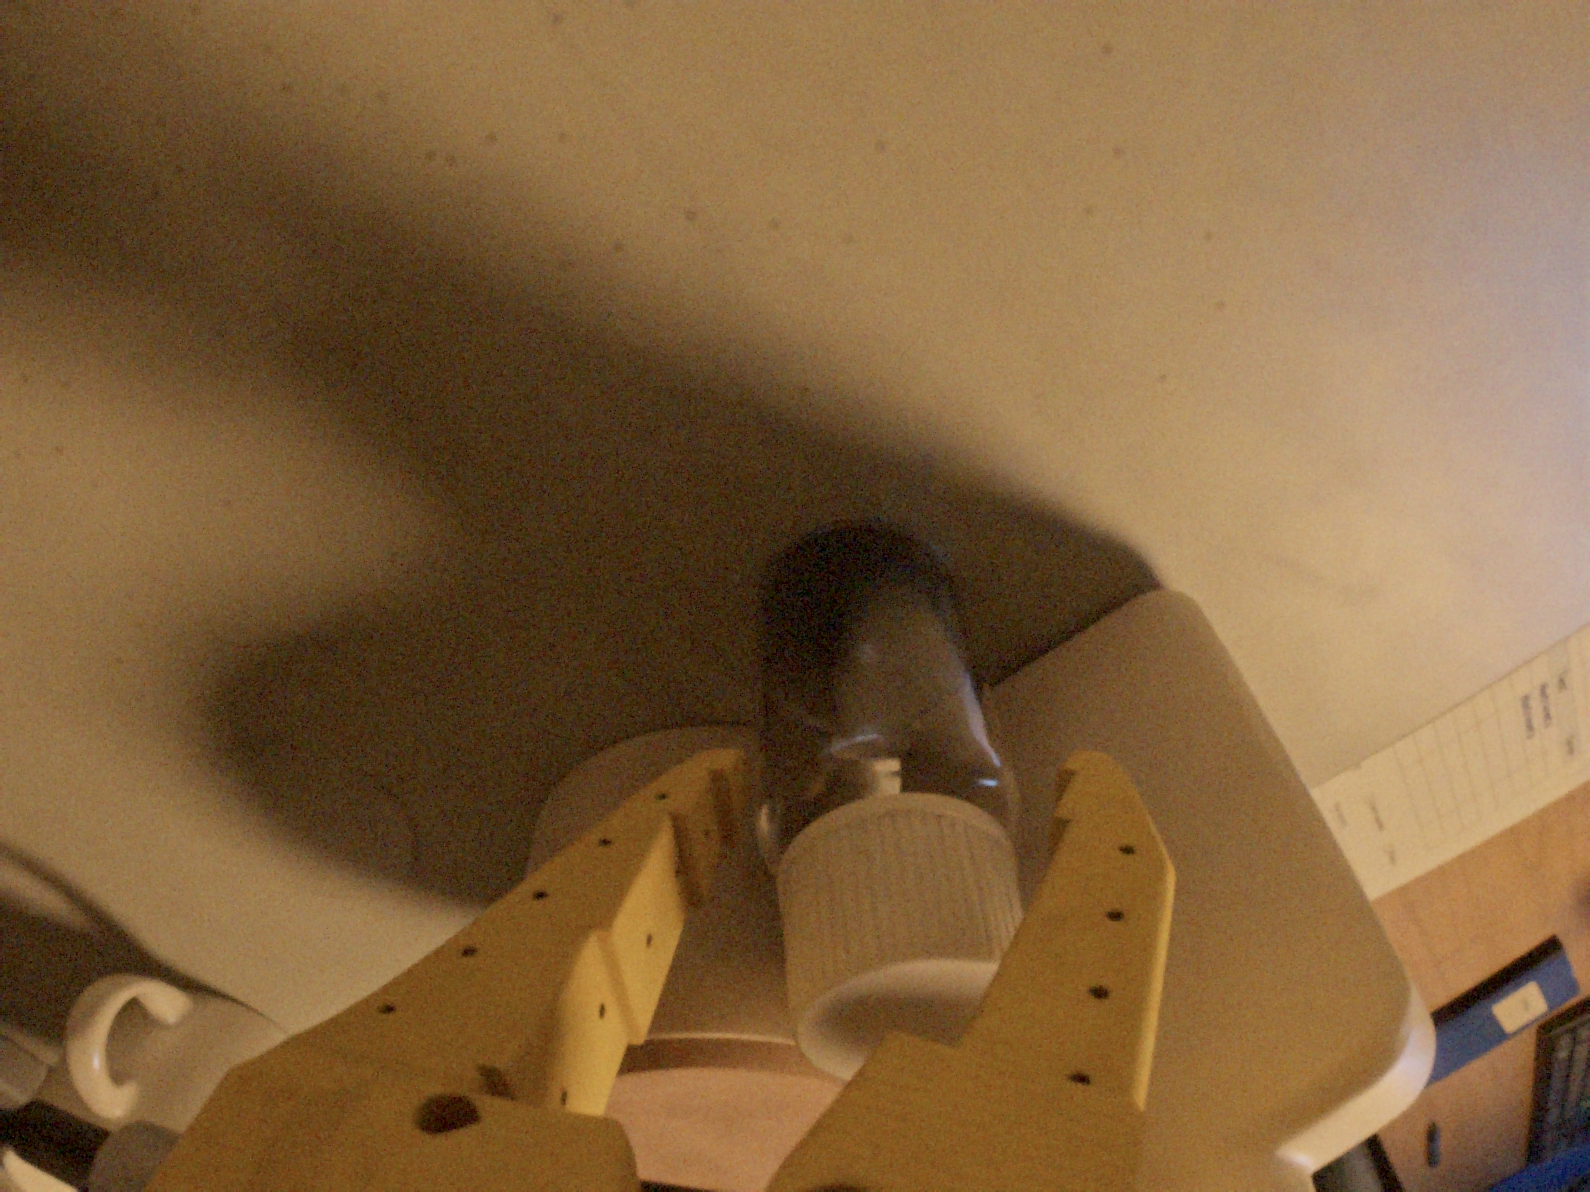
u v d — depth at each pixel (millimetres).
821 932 102
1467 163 130
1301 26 120
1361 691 190
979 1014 73
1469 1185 841
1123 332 146
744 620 172
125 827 198
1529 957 540
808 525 162
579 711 182
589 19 118
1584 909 526
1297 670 186
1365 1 117
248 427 147
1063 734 161
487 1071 70
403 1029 74
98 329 135
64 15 108
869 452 155
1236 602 175
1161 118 128
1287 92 125
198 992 233
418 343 141
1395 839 447
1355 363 149
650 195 132
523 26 118
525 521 159
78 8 107
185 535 157
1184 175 132
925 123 128
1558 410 155
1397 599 177
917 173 132
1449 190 133
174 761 186
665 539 162
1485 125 127
